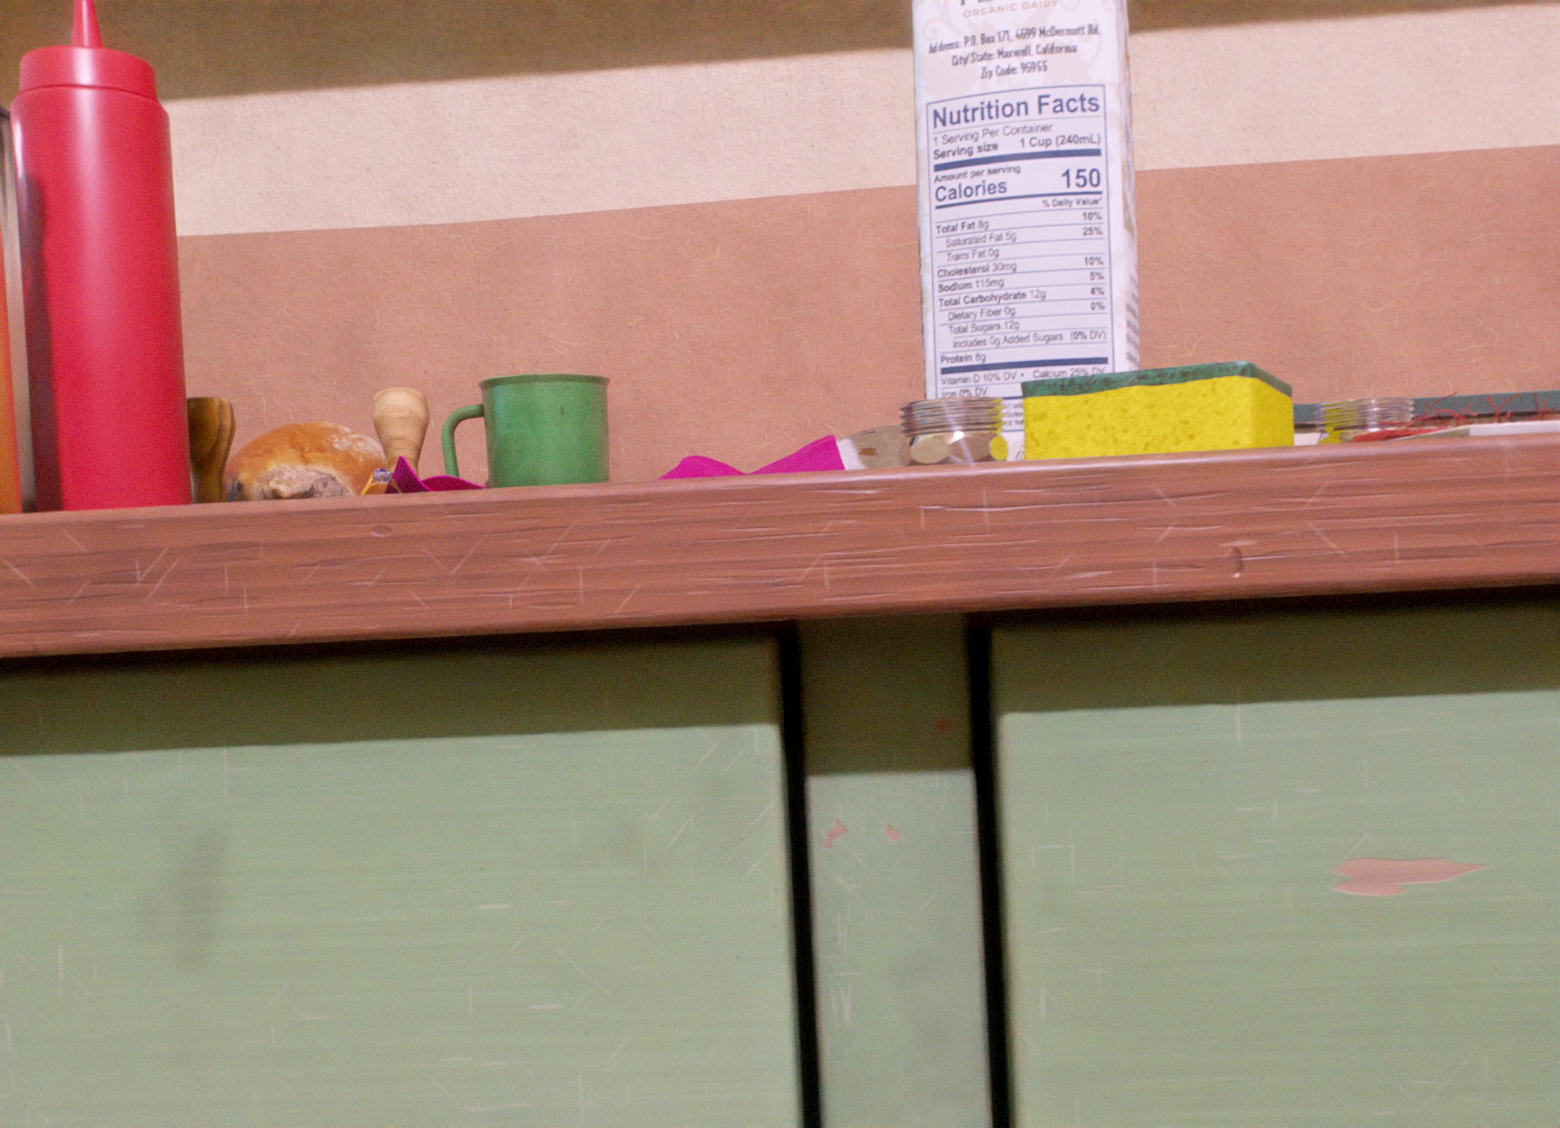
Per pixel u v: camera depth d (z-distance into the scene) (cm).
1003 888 32.0
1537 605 31.1
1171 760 31.5
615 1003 32.3
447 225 91.3
